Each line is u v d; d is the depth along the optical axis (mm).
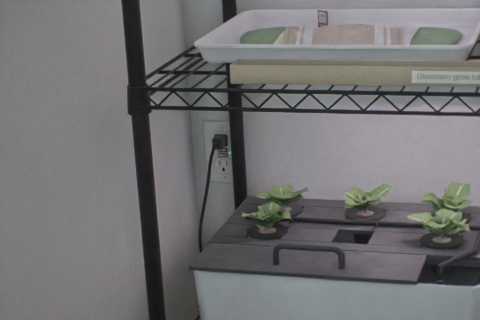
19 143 1505
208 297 1769
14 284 1505
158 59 1967
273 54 1692
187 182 2126
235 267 1741
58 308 1631
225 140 2108
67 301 1658
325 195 2101
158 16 1960
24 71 1512
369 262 1731
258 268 1733
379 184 2065
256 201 2022
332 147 2069
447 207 1859
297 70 1565
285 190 1984
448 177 2024
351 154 2063
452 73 1505
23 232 1524
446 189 1911
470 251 1728
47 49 1572
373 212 1928
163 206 2013
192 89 1592
